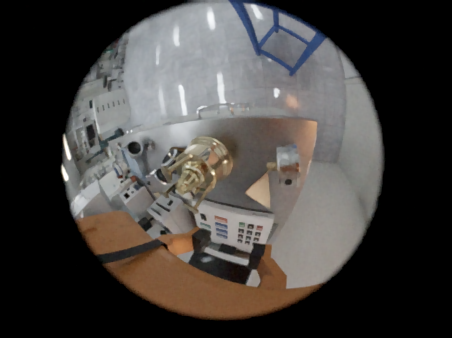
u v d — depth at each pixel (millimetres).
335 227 298
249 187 234
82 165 1426
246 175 224
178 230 356
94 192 371
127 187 522
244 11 141
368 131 252
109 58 1119
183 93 1137
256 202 250
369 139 252
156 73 1099
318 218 405
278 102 836
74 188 618
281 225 260
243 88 894
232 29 555
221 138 206
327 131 728
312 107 709
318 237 310
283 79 707
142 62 1048
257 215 248
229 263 261
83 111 1142
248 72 795
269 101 865
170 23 555
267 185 211
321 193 549
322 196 524
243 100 955
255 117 164
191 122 214
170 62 957
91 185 446
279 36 458
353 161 480
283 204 222
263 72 745
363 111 263
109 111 1266
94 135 1784
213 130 204
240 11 141
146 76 1176
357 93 264
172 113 1340
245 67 777
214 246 413
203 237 74
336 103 553
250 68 766
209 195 306
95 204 330
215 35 643
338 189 509
